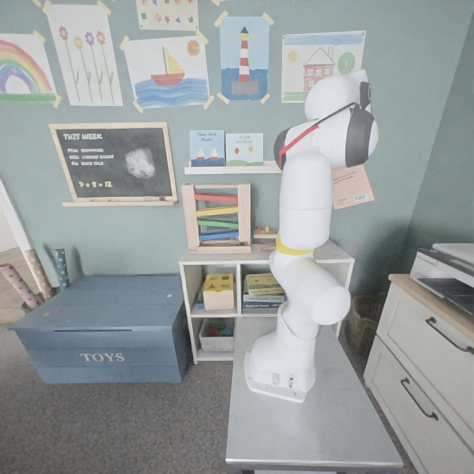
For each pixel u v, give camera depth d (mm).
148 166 1070
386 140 1033
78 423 867
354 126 322
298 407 459
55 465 743
